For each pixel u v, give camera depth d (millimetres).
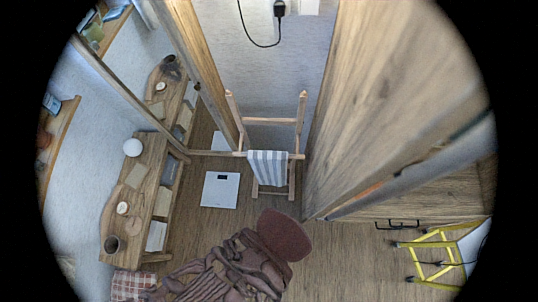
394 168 293
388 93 270
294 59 793
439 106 167
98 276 1100
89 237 1060
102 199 1167
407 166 844
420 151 233
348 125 461
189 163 1782
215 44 751
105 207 1141
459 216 748
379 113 299
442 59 158
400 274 1363
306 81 903
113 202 1178
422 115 193
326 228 1529
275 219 1224
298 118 911
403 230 1472
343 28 514
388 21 260
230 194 1656
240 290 856
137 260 1097
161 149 1346
